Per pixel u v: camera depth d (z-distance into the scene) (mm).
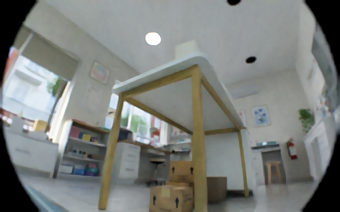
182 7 2584
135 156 2779
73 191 1124
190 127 1703
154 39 3273
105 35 3196
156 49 3551
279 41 3077
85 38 3059
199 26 2932
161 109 1267
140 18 2815
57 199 748
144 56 3780
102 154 2705
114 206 814
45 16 2341
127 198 1124
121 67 3831
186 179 940
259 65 3859
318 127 1880
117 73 3672
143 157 3767
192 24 2899
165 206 680
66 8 2552
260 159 3074
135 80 888
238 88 4321
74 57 2852
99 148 2828
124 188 1810
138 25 2962
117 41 3354
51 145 1885
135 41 3348
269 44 3189
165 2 2510
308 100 3313
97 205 786
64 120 2402
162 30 3060
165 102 1141
